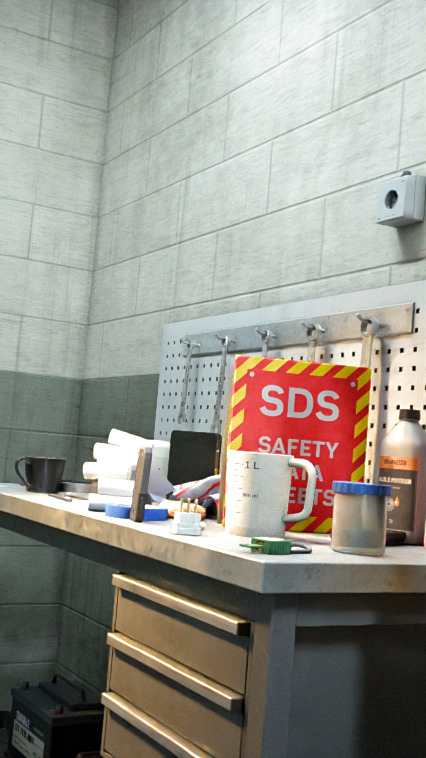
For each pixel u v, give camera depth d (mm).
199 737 1323
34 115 3276
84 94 3376
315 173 2209
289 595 1208
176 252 2801
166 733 1386
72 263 3332
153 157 3025
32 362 3244
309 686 1275
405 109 1949
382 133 2006
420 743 1373
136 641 1541
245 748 1221
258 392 1668
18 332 3222
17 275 3227
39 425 3250
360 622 1273
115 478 1776
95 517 1620
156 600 1448
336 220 2114
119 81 3356
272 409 1670
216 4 2758
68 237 3327
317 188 2195
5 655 3165
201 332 2555
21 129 3250
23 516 1939
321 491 1675
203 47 2800
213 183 2647
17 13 3257
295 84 2331
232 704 1230
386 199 1889
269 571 1158
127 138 3232
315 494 1672
